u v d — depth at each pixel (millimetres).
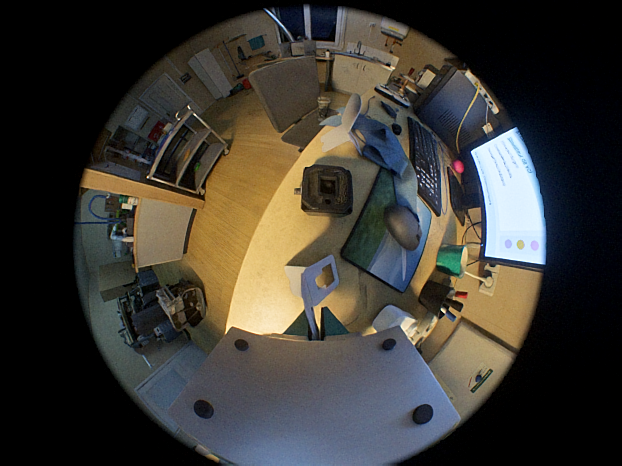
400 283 202
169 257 688
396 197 193
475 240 129
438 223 194
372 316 210
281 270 211
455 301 88
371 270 203
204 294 1027
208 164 810
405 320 154
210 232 988
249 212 966
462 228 184
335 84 635
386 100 169
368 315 210
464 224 171
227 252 987
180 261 1032
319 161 201
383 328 161
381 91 135
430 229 196
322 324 77
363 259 203
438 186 171
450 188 173
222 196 969
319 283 210
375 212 199
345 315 211
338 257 207
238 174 955
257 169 948
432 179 168
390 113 166
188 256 1018
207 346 1112
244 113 909
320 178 163
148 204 255
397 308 190
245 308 218
